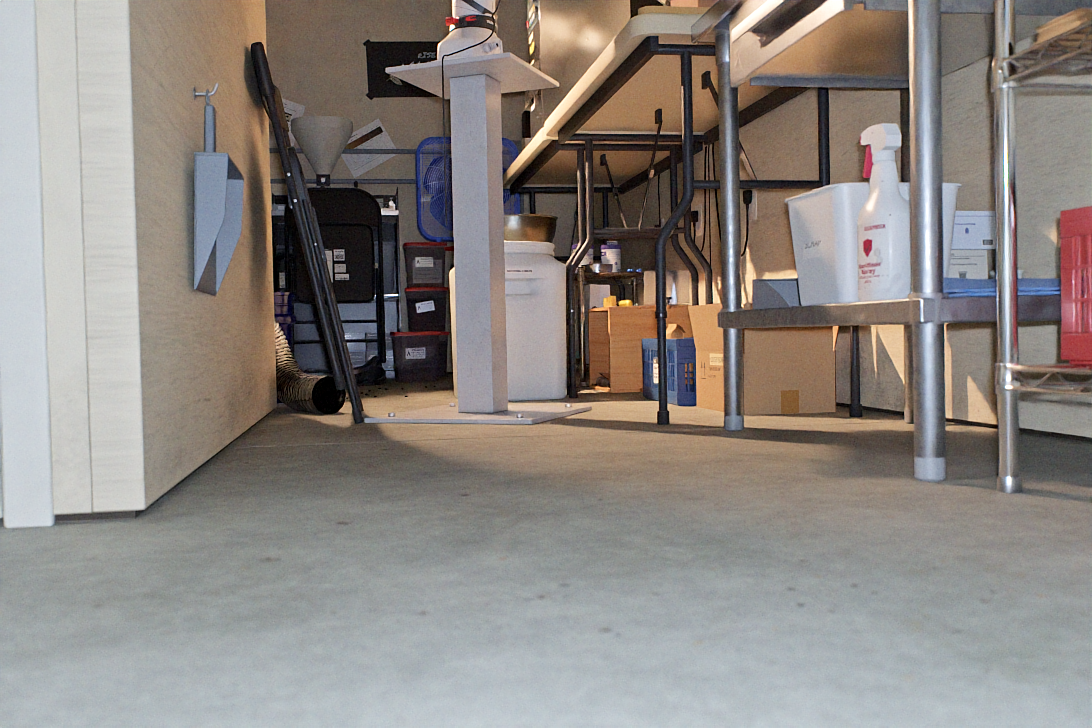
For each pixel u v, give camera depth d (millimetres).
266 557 1026
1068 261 1286
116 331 1249
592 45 3626
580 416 2668
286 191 5644
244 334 2340
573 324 3430
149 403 1303
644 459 1743
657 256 2380
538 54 3639
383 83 5714
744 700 601
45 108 1230
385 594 868
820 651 689
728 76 2169
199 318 1713
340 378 2548
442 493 1417
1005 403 1313
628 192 4934
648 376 3265
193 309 1656
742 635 729
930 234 1411
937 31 1407
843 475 1503
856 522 1140
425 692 627
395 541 1092
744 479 1485
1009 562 933
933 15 1404
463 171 2691
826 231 1751
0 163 1210
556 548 1038
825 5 1614
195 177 1604
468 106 2680
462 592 869
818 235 1783
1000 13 1300
